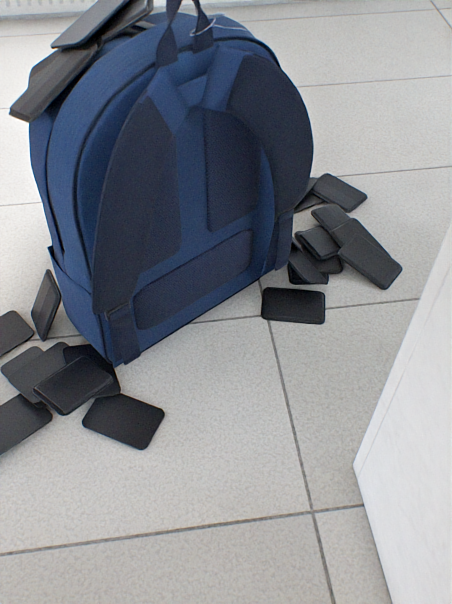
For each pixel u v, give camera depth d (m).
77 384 0.801
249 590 0.673
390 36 1.447
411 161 1.149
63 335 0.892
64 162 0.596
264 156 0.763
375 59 1.381
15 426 0.784
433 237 1.022
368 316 0.915
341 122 1.227
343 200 1.060
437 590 0.534
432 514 0.527
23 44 1.418
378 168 1.136
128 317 0.735
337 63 1.369
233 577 0.681
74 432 0.793
